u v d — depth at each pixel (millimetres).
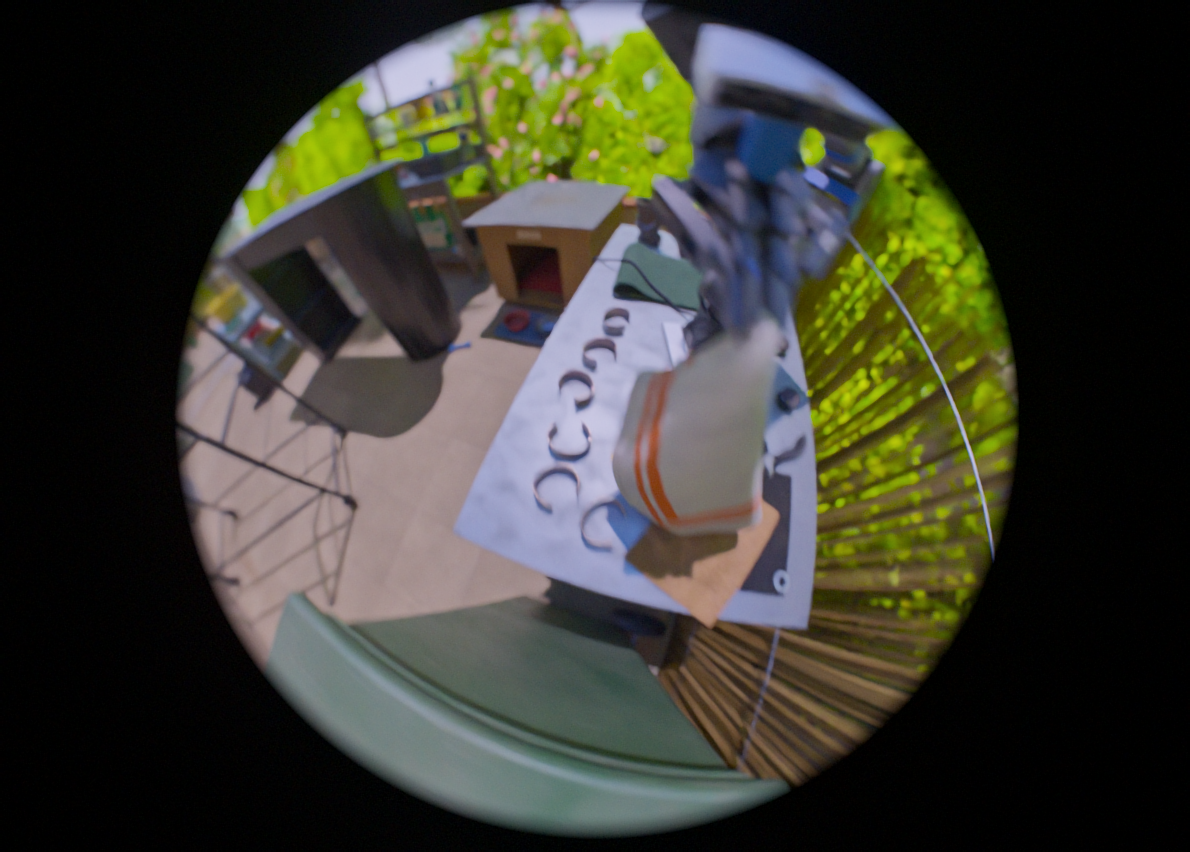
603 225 1297
